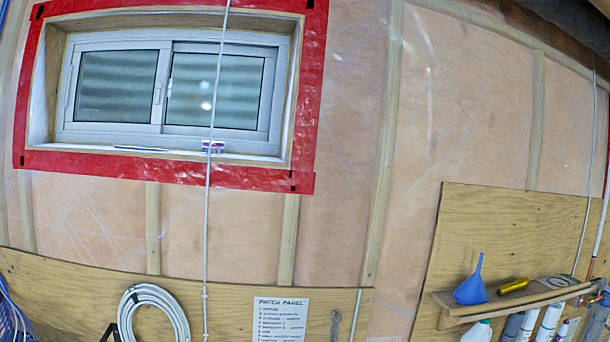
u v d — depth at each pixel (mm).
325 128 875
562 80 985
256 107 1420
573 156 1057
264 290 896
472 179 971
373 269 959
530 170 1027
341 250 940
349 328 958
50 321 804
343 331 957
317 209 907
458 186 942
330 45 850
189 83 1433
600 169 1092
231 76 1428
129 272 838
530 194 1001
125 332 798
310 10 816
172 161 823
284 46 987
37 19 674
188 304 869
